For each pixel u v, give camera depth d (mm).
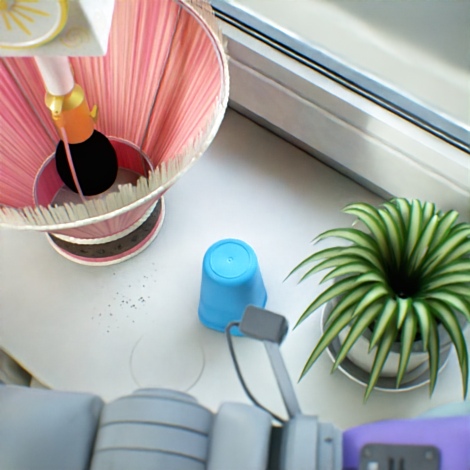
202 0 624
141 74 721
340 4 177
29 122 734
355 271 566
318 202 789
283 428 374
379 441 357
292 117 754
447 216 589
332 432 363
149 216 736
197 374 691
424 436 348
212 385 685
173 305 729
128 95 739
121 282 744
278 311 723
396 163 695
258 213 784
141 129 751
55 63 571
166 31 681
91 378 692
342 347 569
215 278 635
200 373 692
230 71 768
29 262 759
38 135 745
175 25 667
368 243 585
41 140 748
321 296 588
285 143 832
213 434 373
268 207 787
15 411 375
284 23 190
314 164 816
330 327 580
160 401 368
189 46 667
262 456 353
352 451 362
